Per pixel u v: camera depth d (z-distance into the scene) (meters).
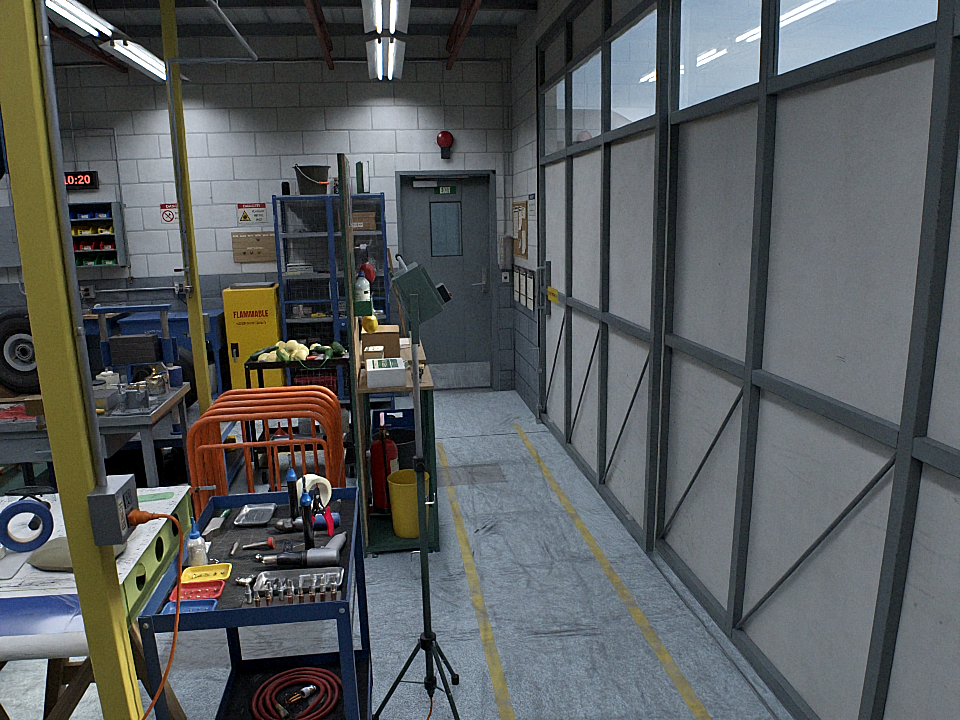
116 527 1.232
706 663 2.463
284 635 2.690
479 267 6.305
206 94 5.544
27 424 2.911
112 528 1.231
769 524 2.323
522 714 2.232
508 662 2.505
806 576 2.113
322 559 1.669
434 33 5.428
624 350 3.534
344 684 1.504
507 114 5.942
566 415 4.660
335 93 5.694
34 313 1.152
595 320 4.008
